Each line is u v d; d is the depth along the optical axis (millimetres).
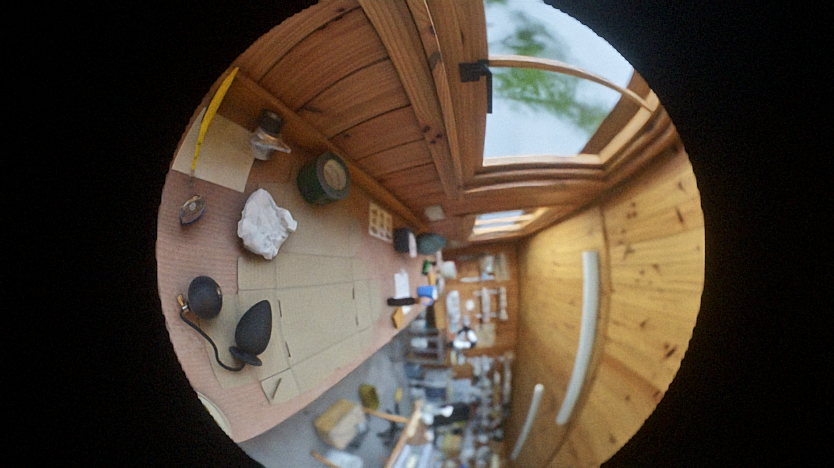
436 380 2524
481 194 706
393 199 675
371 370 1563
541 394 1208
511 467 987
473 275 2793
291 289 251
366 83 184
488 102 245
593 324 711
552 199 791
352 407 904
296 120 199
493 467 1113
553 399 955
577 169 507
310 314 285
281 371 178
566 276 1154
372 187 546
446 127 295
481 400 2281
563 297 1188
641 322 332
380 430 1291
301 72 114
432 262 1511
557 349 1159
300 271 280
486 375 2534
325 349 298
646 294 334
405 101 241
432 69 158
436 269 1719
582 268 922
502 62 171
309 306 287
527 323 2105
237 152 128
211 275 102
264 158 172
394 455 487
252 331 126
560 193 700
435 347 2735
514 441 1410
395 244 776
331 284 365
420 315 2522
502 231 1888
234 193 141
